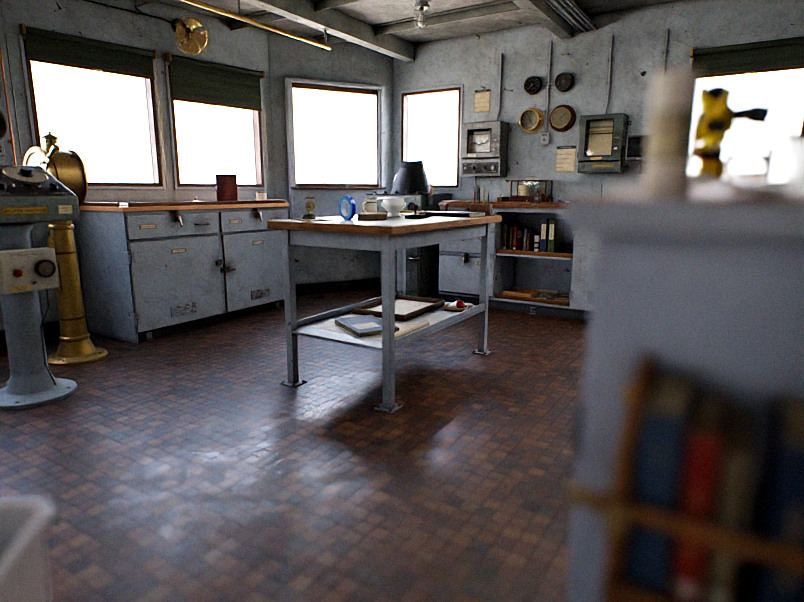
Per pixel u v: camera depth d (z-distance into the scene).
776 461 0.552
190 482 1.896
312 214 2.706
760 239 0.597
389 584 1.408
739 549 0.533
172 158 4.237
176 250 3.747
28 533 0.813
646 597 0.590
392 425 2.359
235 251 4.182
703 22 3.892
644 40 4.111
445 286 4.841
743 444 0.566
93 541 1.577
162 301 3.700
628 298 0.705
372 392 2.743
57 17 3.546
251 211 4.273
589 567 0.797
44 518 0.853
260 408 2.539
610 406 0.741
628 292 0.704
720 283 0.646
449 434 2.274
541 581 1.420
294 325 2.796
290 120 4.879
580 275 4.181
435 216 3.107
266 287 4.496
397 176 5.052
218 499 1.793
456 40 4.914
